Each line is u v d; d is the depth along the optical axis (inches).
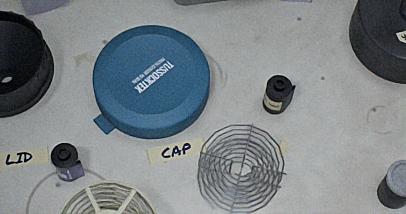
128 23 33.61
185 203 30.37
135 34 32.06
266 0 34.30
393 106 32.37
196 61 31.61
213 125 31.77
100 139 31.36
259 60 33.06
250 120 31.91
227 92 32.40
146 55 31.69
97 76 31.26
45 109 31.83
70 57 32.85
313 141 31.61
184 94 31.00
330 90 32.58
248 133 29.97
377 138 31.75
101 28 33.47
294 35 33.62
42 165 30.83
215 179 29.15
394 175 29.06
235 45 33.32
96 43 33.16
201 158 31.16
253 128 31.77
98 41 33.20
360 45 32.29
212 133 31.62
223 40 33.41
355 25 32.30
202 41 33.36
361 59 32.81
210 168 29.31
